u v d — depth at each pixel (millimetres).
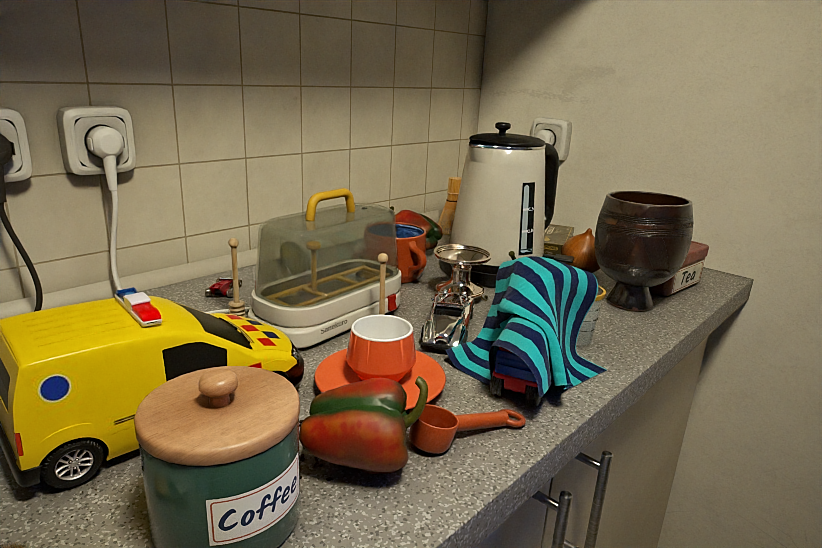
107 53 724
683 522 1190
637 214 768
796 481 1027
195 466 347
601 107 1118
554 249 1064
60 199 728
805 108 901
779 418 1024
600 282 947
